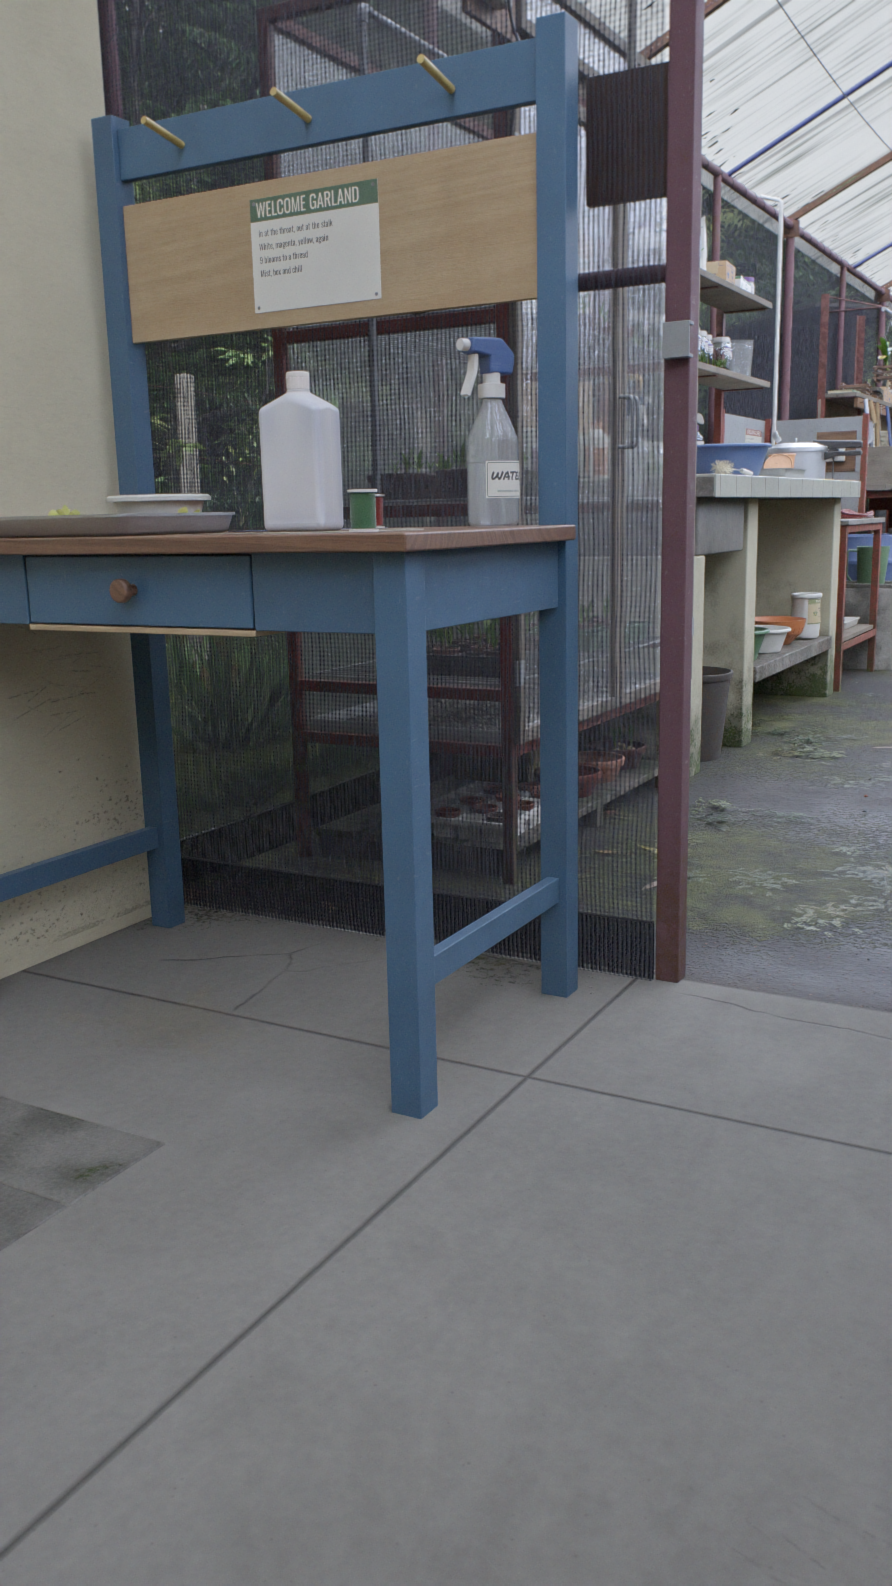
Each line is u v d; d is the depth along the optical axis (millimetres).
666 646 1970
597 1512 983
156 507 2039
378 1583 922
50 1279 1302
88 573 1733
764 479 3825
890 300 8486
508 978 2115
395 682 1515
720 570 4025
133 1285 1289
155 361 2320
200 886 2533
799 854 2828
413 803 1541
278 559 1576
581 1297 1252
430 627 1565
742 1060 1780
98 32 2177
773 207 6069
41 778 2209
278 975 2154
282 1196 1451
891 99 5378
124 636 2358
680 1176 1475
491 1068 1774
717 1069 1754
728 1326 1202
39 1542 966
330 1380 1140
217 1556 949
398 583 1486
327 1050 1846
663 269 1863
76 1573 937
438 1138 1578
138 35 2198
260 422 1729
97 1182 1487
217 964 2214
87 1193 1466
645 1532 962
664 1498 995
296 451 1716
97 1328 1221
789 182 5833
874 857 2792
